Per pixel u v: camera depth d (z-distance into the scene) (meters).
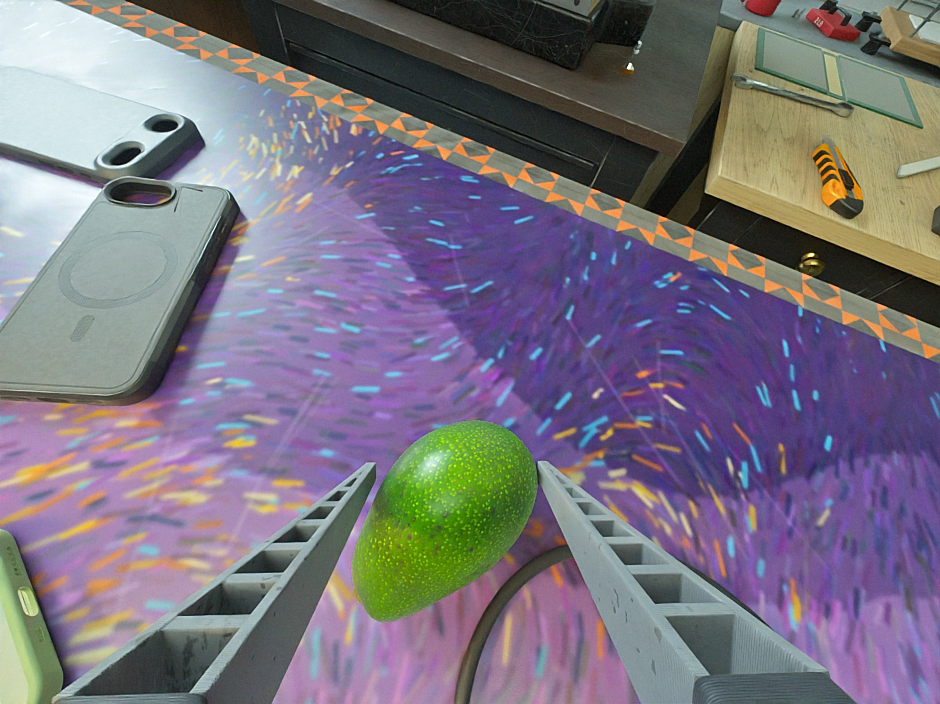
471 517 0.119
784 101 0.620
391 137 0.308
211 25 0.698
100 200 0.218
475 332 0.223
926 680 0.166
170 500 0.160
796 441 0.216
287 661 0.070
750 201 0.496
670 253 0.281
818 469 0.209
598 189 0.597
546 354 0.222
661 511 0.186
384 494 0.133
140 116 0.263
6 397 0.167
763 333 0.254
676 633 0.058
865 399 0.238
